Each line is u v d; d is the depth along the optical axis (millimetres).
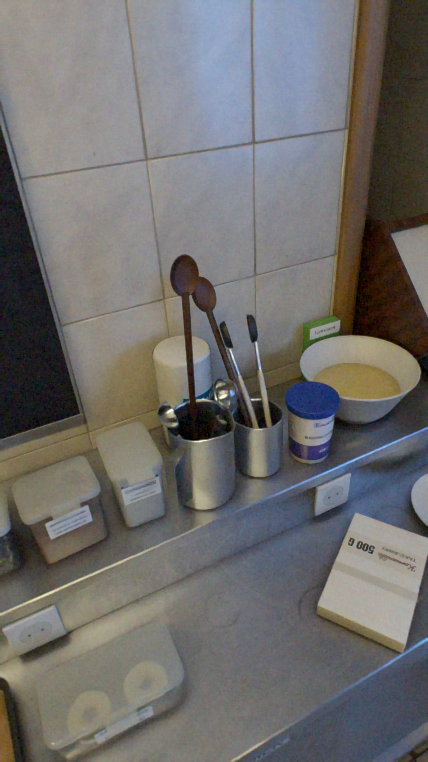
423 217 1158
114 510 922
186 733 734
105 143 783
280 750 852
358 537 960
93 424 1041
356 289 1174
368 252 1128
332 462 992
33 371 896
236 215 949
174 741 727
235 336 1095
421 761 1425
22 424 940
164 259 927
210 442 819
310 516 1037
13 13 654
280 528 1008
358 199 1039
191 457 835
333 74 895
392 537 956
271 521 981
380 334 1175
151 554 855
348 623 836
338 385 1105
